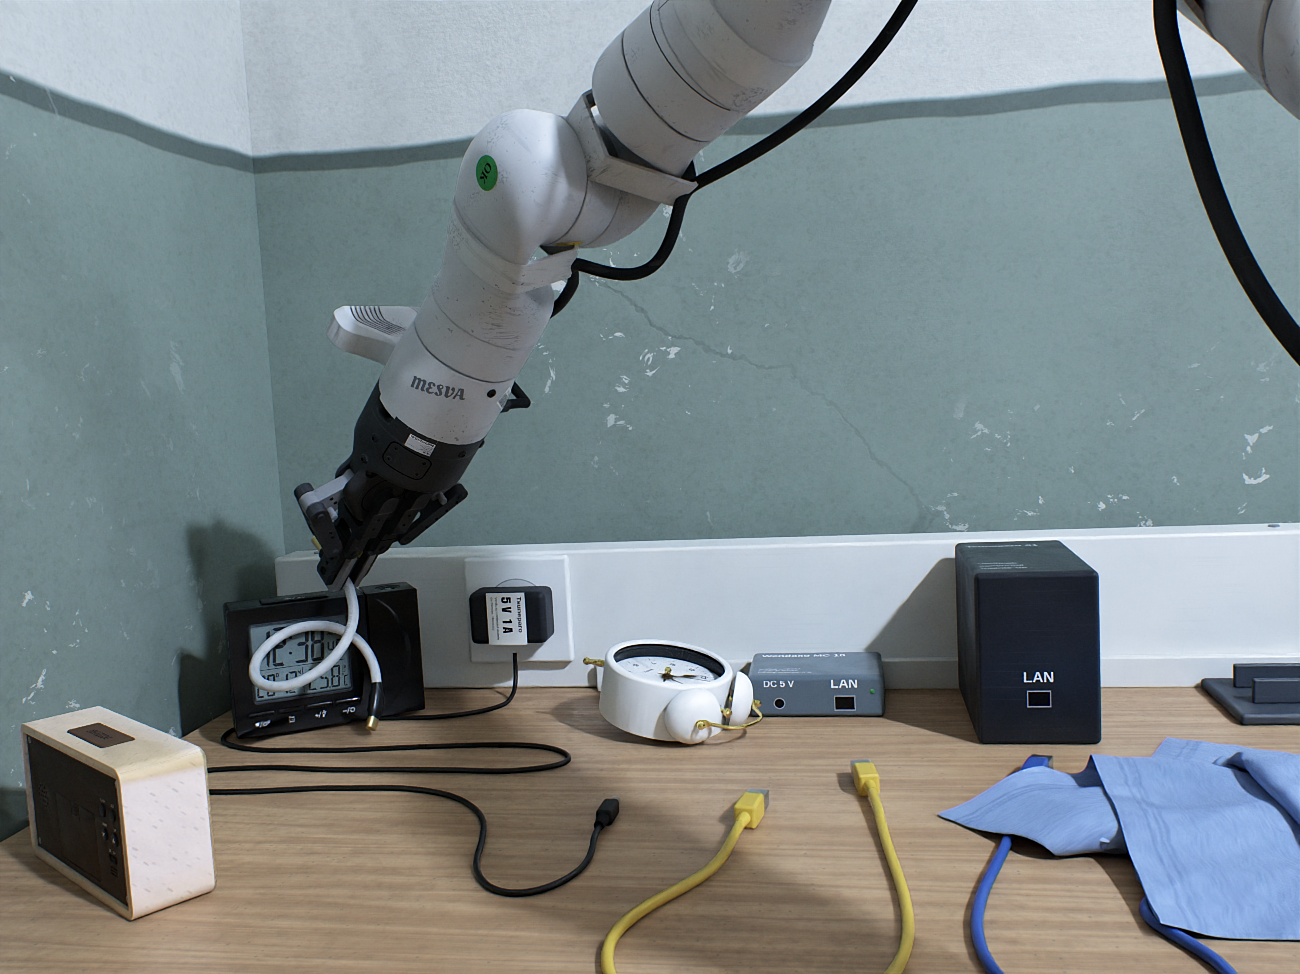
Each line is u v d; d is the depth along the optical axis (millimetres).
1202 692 837
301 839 653
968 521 972
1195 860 542
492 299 657
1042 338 948
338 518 796
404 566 948
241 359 1007
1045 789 640
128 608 836
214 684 946
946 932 510
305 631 841
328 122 1024
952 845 600
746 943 510
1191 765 639
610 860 603
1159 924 498
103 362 818
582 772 738
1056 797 616
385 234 1026
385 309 754
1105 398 945
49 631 753
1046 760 680
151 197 883
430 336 687
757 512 999
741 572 904
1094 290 938
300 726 849
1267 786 593
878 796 650
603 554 920
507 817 670
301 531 1068
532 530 1033
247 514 1008
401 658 874
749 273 980
